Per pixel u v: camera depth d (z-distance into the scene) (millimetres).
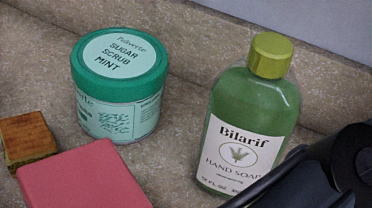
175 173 407
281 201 52
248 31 443
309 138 457
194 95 501
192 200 382
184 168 413
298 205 51
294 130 466
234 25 448
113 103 392
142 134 432
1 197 359
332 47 424
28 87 484
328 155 54
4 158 374
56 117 451
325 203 50
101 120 408
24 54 531
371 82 400
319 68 423
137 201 282
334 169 53
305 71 433
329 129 454
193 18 469
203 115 476
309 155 60
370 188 53
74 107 467
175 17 480
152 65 406
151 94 400
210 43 475
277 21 441
